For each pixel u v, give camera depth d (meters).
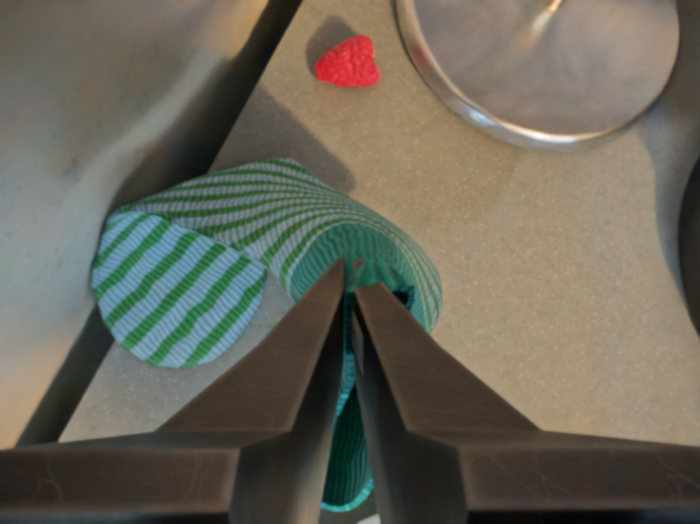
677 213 0.290
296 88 0.271
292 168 0.246
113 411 0.234
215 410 0.076
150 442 0.058
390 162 0.272
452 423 0.074
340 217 0.161
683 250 0.281
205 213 0.204
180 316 0.241
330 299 0.106
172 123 0.248
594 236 0.281
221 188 0.221
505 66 0.276
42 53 0.138
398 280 0.115
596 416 0.264
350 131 0.272
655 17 0.295
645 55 0.290
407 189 0.271
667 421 0.269
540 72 0.278
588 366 0.268
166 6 0.190
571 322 0.271
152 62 0.200
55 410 0.279
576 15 0.286
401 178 0.271
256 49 0.323
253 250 0.180
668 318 0.279
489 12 0.280
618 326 0.274
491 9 0.280
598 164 0.289
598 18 0.289
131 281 0.241
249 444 0.055
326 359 0.096
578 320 0.272
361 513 0.241
